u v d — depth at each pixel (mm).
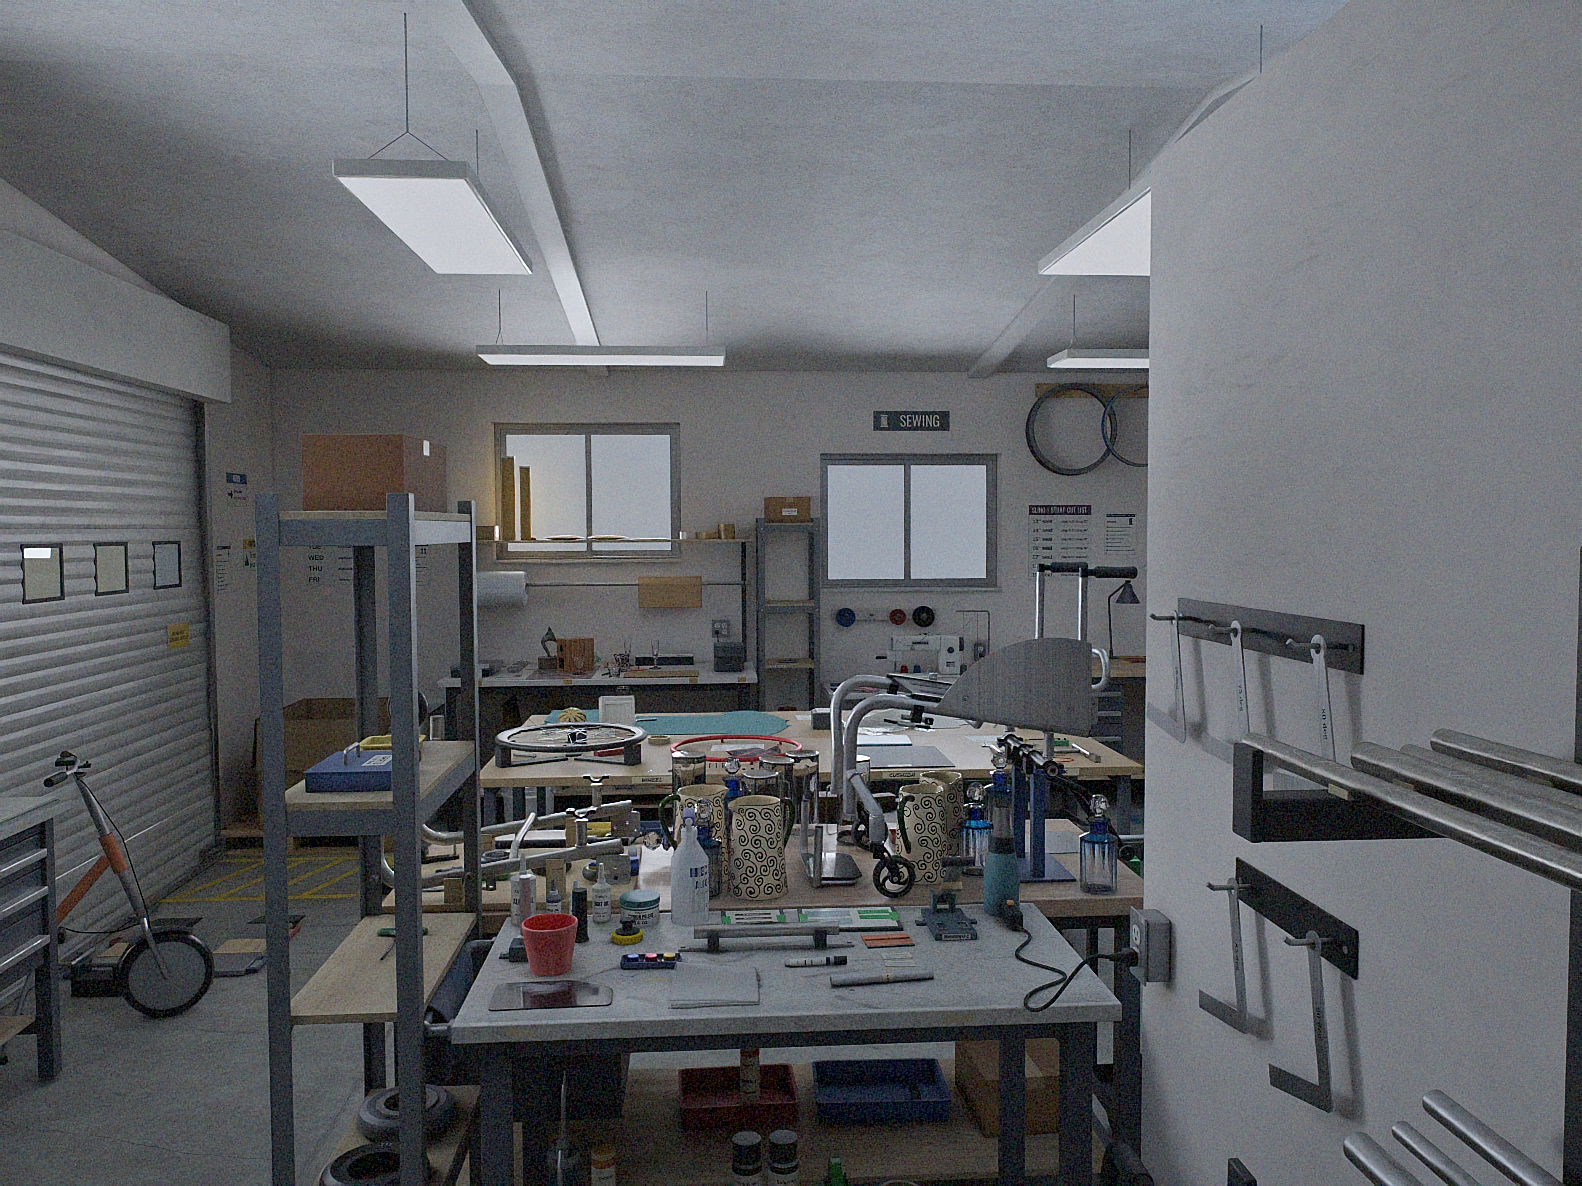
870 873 3035
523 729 4894
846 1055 4053
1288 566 1623
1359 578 1447
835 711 3163
